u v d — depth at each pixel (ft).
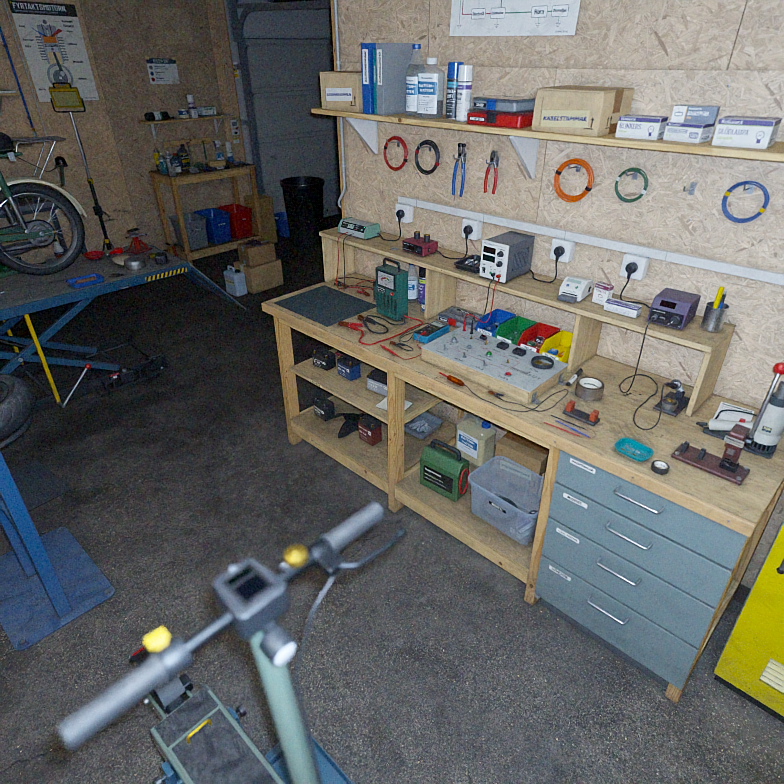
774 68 5.585
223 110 20.317
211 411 12.134
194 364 13.912
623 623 6.652
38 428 11.629
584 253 7.536
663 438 6.283
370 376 9.437
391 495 9.344
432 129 8.448
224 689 6.945
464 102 7.346
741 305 6.495
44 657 7.342
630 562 6.400
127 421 11.826
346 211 10.476
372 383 9.480
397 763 6.238
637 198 6.741
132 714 6.714
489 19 7.292
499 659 7.256
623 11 6.261
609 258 7.329
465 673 7.098
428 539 8.984
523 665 7.189
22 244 11.608
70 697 6.899
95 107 17.486
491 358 7.467
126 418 11.921
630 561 6.412
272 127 21.947
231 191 21.614
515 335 8.471
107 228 18.920
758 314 6.414
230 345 14.785
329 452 10.217
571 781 6.101
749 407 6.809
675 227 6.656
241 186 21.839
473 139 8.037
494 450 9.929
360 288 10.156
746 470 5.748
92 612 7.894
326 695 6.870
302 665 7.195
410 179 9.090
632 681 7.026
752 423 6.038
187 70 18.998
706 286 6.668
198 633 2.370
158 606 7.960
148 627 7.681
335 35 9.035
